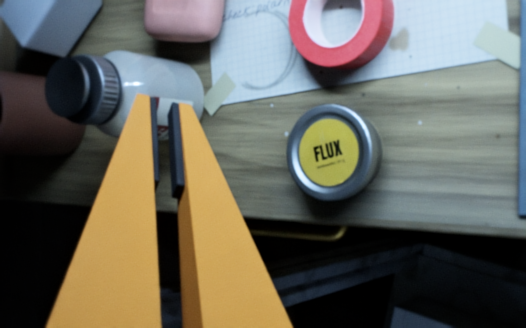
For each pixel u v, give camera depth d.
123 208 0.148
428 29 0.407
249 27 0.477
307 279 0.793
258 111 0.473
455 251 1.074
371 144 0.402
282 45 0.462
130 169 0.158
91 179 0.563
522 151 0.375
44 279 1.805
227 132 0.488
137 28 0.535
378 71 0.424
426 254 1.095
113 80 0.432
